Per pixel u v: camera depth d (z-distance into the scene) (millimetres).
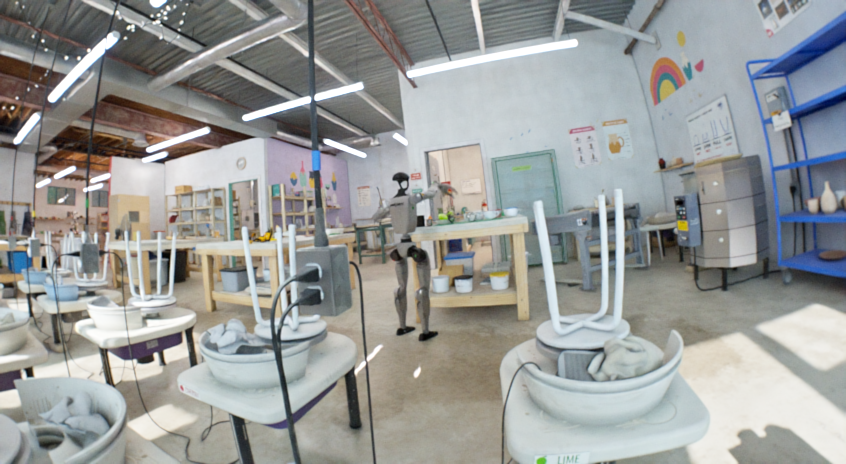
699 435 336
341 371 1064
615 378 506
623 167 4343
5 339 733
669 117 3600
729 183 1634
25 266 3006
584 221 2797
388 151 10579
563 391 541
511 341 1950
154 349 1457
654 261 3086
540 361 885
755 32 1573
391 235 10092
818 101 819
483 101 5385
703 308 1490
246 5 3665
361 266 6592
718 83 2340
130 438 520
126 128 5416
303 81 6356
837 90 653
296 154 8347
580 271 3525
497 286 2556
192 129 6991
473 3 3920
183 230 7597
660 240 3257
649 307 1866
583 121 4680
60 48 3587
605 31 4620
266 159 7181
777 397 468
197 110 4935
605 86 4571
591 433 478
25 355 778
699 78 2690
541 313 2381
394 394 1478
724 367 832
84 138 6842
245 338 948
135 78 3829
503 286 2540
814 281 942
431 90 5777
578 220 2925
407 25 4662
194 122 7000
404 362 1874
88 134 6296
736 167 1598
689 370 958
